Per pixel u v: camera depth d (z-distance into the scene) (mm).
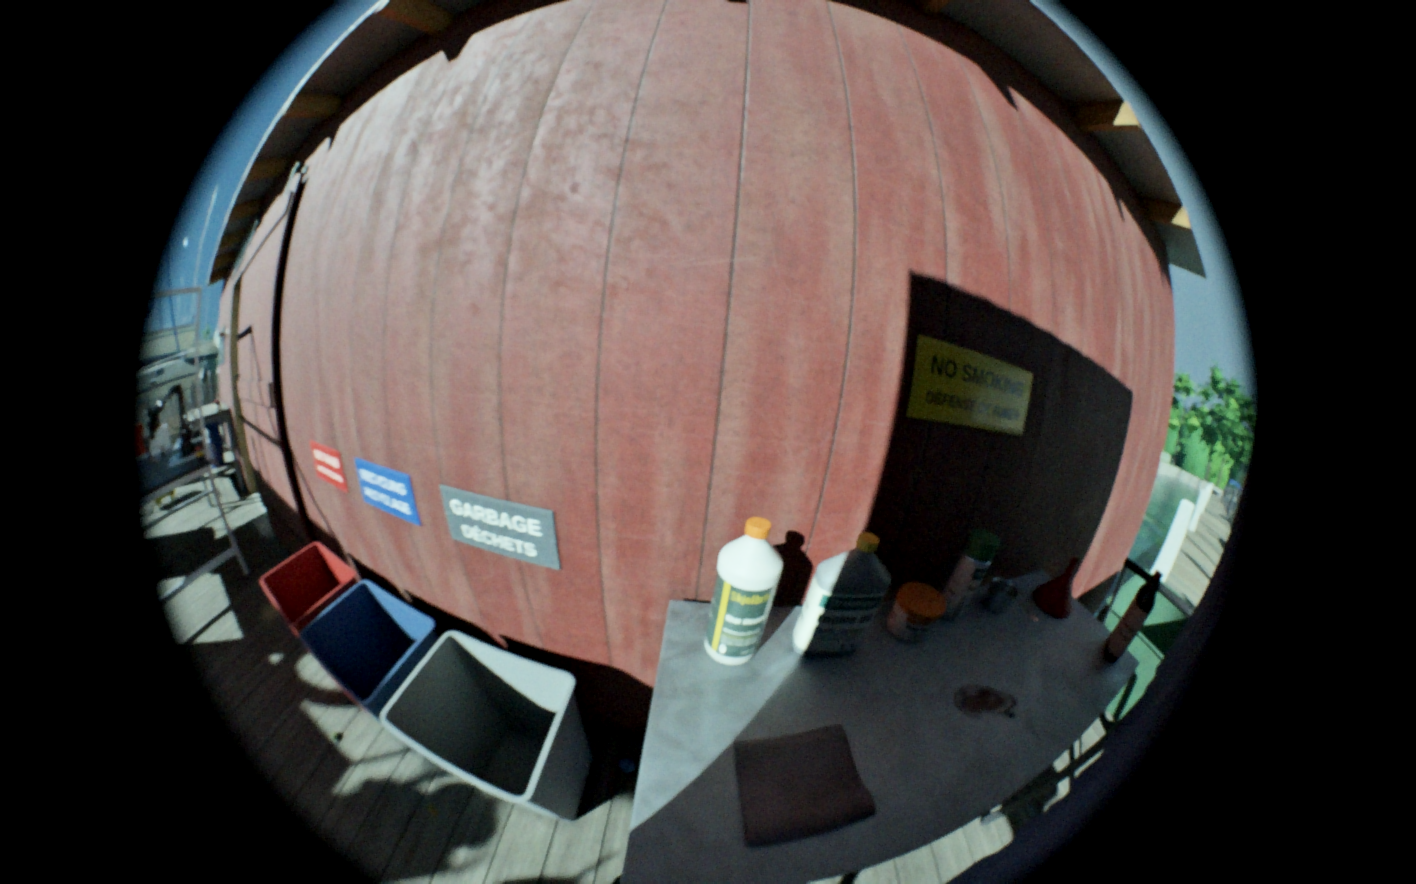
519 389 482
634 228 413
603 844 321
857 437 474
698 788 199
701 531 526
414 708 329
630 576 559
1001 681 251
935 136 318
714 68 320
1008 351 414
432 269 432
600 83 333
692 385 468
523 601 603
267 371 461
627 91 340
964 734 193
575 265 430
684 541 533
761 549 364
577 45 294
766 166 377
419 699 356
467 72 290
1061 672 192
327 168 312
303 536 653
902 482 488
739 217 402
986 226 357
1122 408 391
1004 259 369
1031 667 244
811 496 501
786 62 304
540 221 411
